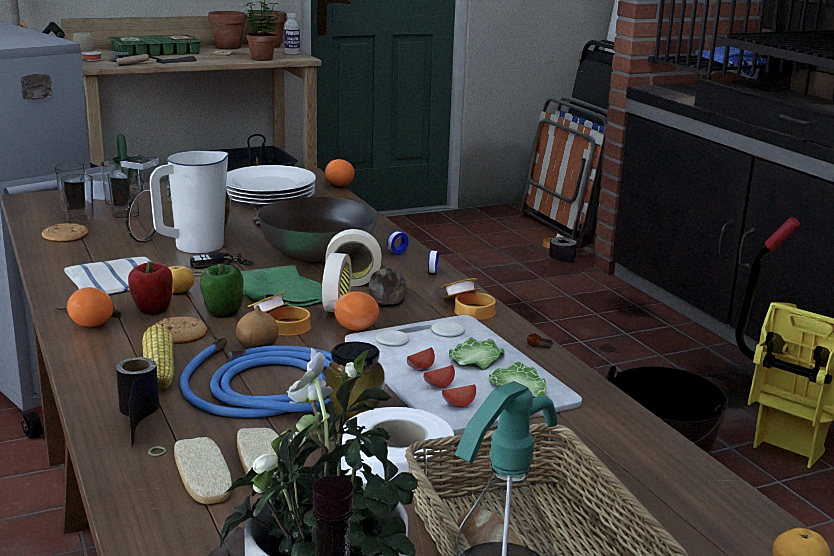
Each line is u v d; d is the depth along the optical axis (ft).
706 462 4.875
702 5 13.397
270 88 14.965
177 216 7.281
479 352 5.806
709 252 12.299
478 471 4.512
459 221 16.348
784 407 9.678
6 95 8.690
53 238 7.467
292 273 6.913
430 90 16.265
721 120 11.774
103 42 13.743
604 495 4.580
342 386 3.327
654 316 12.957
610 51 16.418
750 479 9.402
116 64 12.633
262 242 7.618
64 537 8.241
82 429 4.972
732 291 12.038
